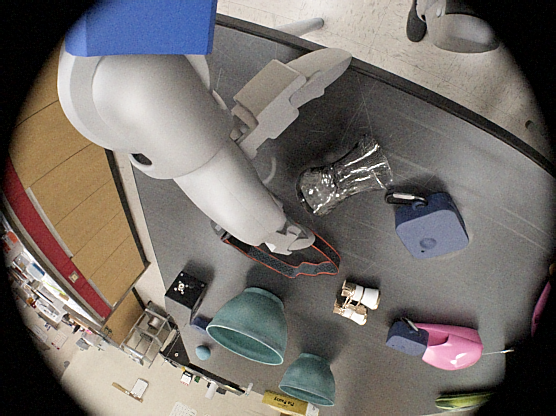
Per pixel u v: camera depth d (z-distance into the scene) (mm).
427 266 311
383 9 777
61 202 1445
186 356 3008
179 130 90
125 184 2031
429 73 865
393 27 806
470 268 289
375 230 300
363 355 576
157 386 4056
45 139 1170
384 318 430
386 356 542
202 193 125
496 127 198
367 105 208
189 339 1101
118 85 69
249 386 1379
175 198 389
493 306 320
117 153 1789
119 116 76
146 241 2639
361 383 746
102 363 4024
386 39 840
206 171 118
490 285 296
